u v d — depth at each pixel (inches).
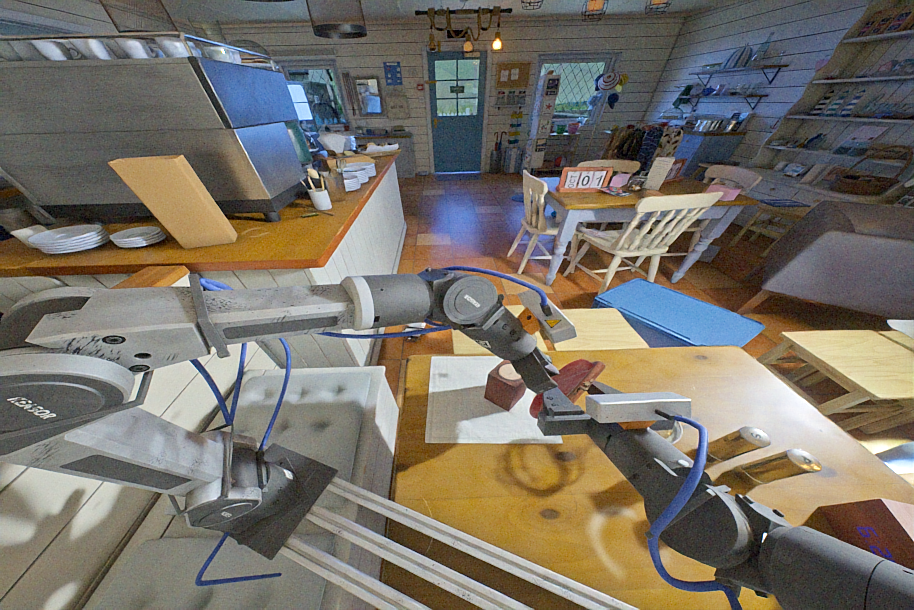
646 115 191.44
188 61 27.16
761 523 7.22
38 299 6.69
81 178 34.98
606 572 14.25
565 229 69.14
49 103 29.26
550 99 121.10
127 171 27.55
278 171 39.66
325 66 174.04
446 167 215.67
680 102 158.89
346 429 29.66
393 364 60.50
